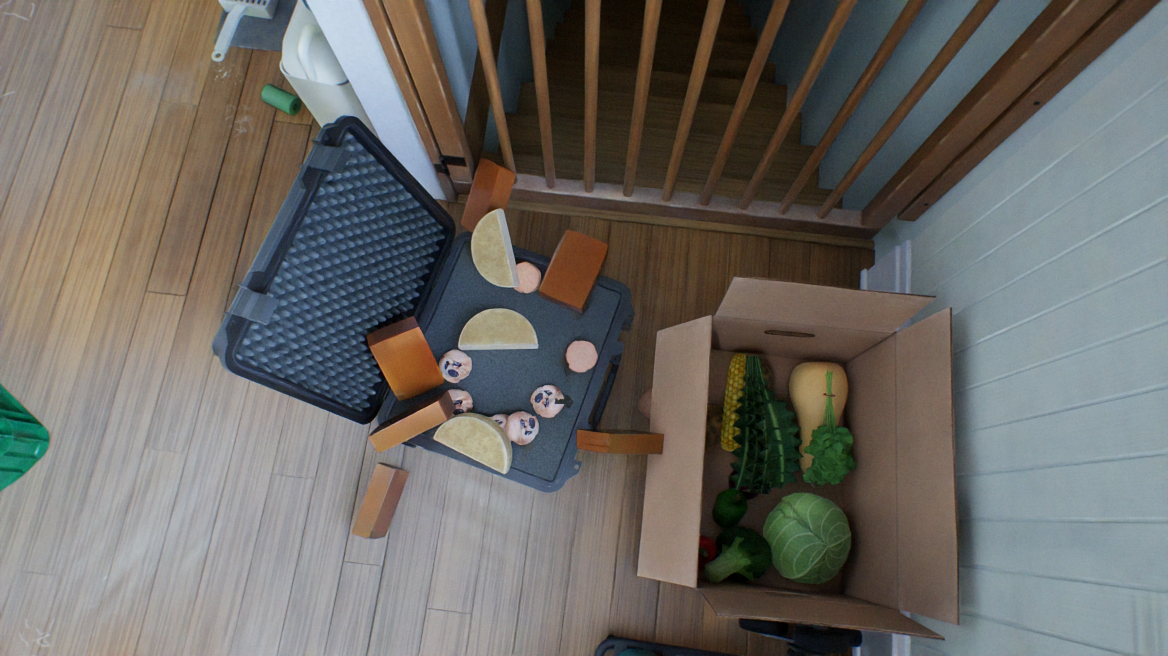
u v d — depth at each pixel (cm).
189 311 141.0
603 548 130.4
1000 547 90.2
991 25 108.8
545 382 123.8
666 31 321.0
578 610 127.7
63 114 151.5
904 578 105.1
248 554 129.7
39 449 133.3
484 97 170.0
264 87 149.0
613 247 145.2
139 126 151.0
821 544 117.1
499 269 124.2
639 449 117.0
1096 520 74.4
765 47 88.9
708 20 85.7
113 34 156.5
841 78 183.5
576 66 247.3
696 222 146.7
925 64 131.5
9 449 127.1
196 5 158.6
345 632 126.5
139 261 143.5
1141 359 70.5
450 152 123.4
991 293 99.5
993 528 92.2
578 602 128.0
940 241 116.4
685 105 103.5
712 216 135.7
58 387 136.9
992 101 92.9
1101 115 80.7
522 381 123.9
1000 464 92.2
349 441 134.9
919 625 96.7
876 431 120.0
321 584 128.4
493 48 174.0
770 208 133.5
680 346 122.4
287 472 133.4
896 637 114.0
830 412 125.8
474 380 123.8
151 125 151.1
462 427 117.3
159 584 128.3
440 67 102.6
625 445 114.9
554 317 126.8
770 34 86.5
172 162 149.0
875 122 154.3
